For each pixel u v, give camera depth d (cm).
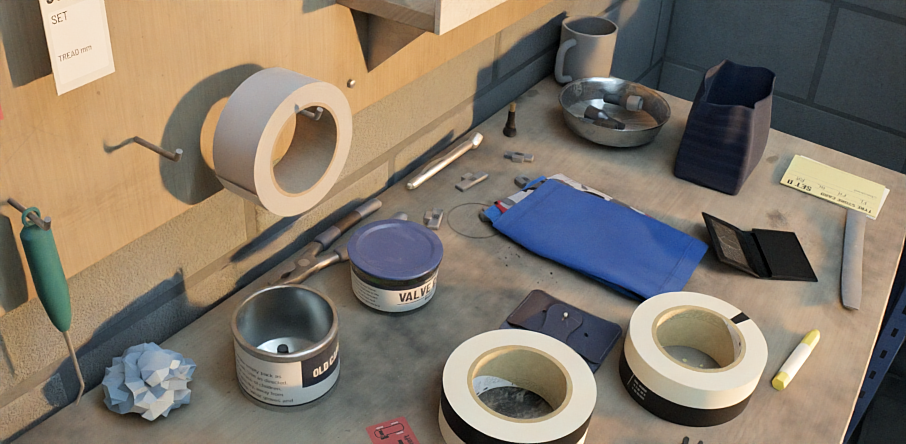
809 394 64.2
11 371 60.6
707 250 82.9
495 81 109.0
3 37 48.9
